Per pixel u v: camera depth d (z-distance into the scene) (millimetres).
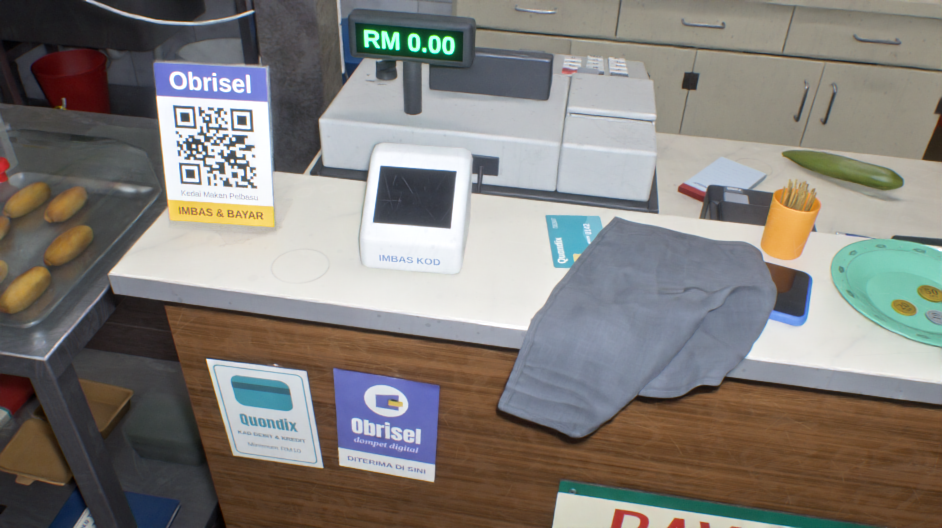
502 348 715
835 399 684
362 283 653
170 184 696
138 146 1313
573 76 963
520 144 845
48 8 2402
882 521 770
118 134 1347
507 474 824
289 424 833
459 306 632
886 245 696
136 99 3030
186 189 696
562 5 2308
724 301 600
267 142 674
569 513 840
